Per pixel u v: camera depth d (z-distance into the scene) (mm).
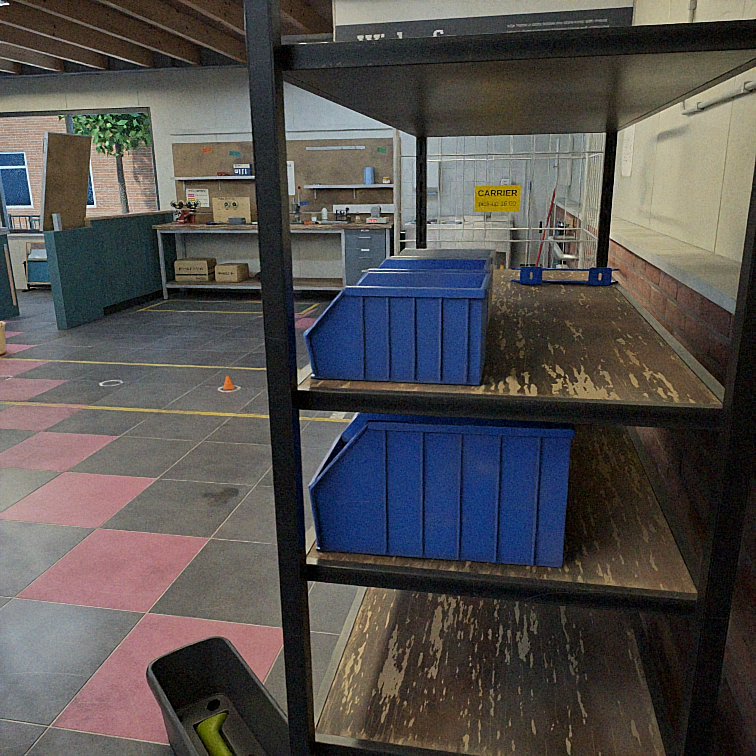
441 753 996
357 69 760
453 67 761
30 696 1900
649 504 1095
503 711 1074
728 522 773
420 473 911
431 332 866
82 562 2573
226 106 8289
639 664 1173
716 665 824
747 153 1666
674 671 1577
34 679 1965
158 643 2112
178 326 6831
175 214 8343
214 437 3823
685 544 972
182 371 5183
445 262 1153
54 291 6681
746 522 1147
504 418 825
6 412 4298
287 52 756
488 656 1198
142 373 5144
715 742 1259
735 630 1180
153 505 3022
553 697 1101
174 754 1700
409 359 881
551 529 904
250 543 2691
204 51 8057
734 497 763
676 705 1548
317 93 960
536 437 872
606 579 892
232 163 8444
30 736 1762
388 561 941
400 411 848
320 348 902
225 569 2512
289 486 868
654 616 1809
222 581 2437
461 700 1098
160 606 2297
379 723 1053
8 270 7355
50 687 1933
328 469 926
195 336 6370
